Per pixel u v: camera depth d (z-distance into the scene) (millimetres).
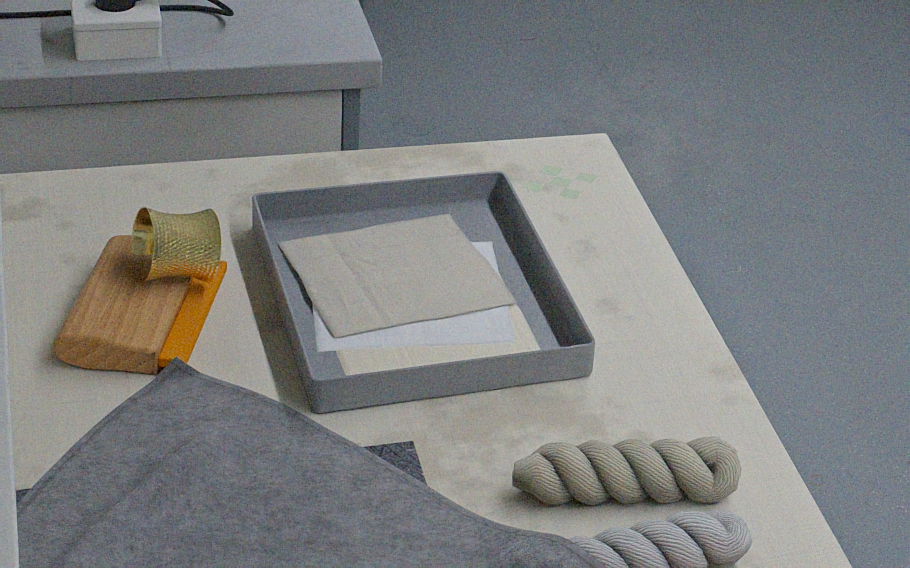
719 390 1687
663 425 1633
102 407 1557
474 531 1479
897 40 4405
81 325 1593
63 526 1427
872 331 3356
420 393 1614
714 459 1545
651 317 1772
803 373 3220
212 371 1617
